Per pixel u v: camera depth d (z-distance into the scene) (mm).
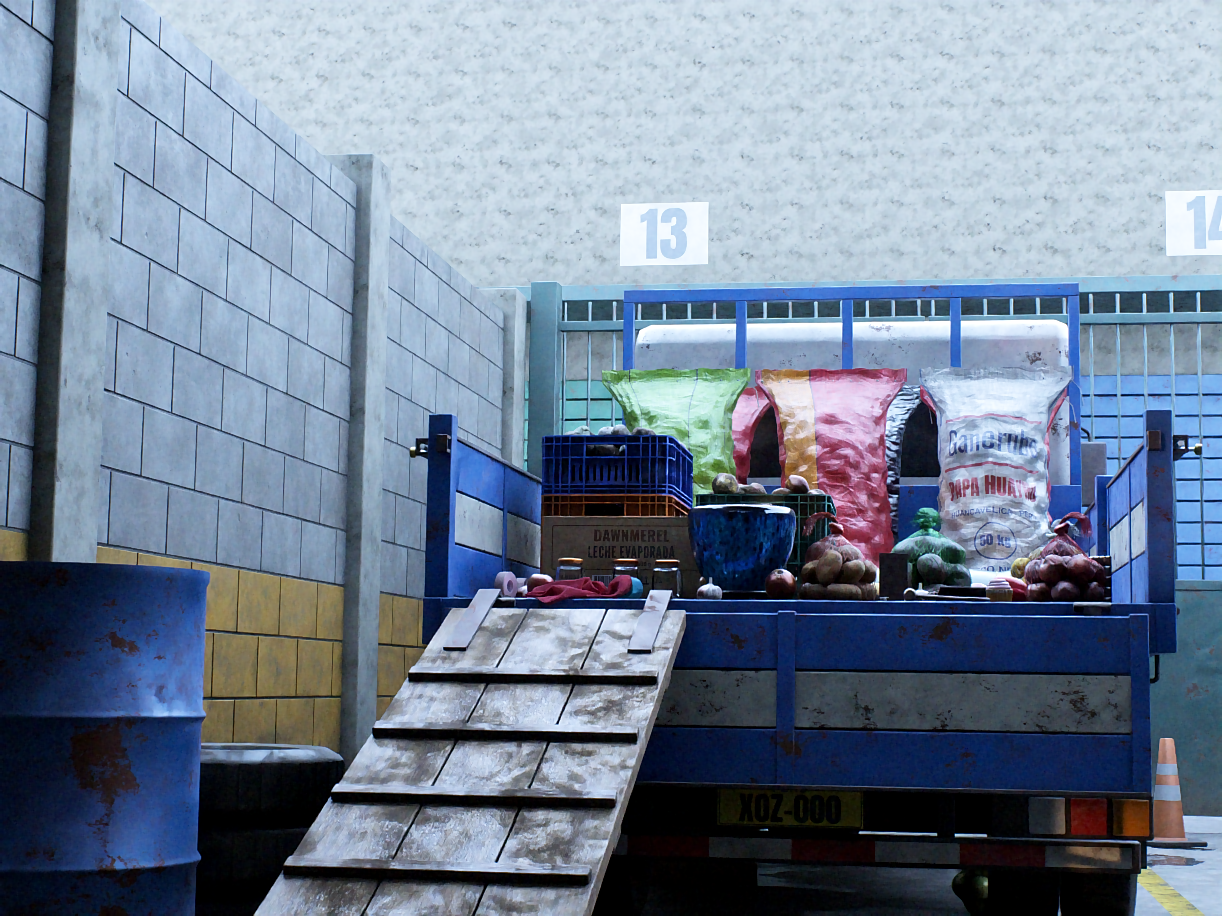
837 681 4416
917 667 4394
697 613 4494
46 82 4859
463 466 4944
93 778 3827
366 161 7465
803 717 4413
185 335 5755
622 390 6909
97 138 5010
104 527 5190
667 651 4230
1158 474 4424
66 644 3833
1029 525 6533
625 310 7640
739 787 4401
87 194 4950
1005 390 6685
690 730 4448
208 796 4657
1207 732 9493
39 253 4819
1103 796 4275
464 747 3811
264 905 3253
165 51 5612
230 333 6122
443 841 3440
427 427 8479
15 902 3768
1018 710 4342
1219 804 9447
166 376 5612
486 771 3703
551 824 3482
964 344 7537
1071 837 4411
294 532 6723
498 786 3639
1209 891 6694
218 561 6012
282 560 6599
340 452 7244
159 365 5562
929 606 4469
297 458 6770
